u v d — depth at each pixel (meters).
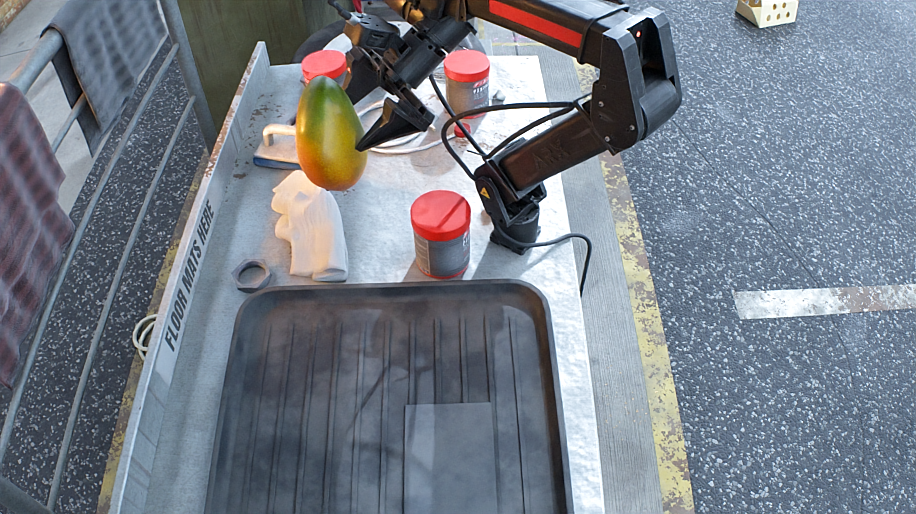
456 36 0.744
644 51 0.602
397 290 0.845
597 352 1.698
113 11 1.111
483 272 0.877
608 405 1.594
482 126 1.075
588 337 1.730
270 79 1.205
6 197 0.813
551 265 0.879
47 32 0.924
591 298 1.812
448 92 1.066
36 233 0.892
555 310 0.832
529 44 2.672
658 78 0.588
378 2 2.591
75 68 0.988
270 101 1.156
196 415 0.753
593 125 0.613
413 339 0.807
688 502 1.403
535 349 0.790
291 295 0.851
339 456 0.710
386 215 0.953
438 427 0.727
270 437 0.728
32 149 0.871
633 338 1.719
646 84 0.581
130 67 1.204
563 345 0.797
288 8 1.832
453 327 0.817
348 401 0.756
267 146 1.034
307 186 0.922
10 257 0.827
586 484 0.678
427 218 0.814
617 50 0.533
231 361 0.777
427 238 0.812
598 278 1.856
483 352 0.792
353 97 0.824
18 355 0.893
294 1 1.813
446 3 0.685
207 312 0.854
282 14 1.847
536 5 0.596
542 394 0.750
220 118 2.159
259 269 0.899
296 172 0.954
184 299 0.838
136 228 1.307
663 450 1.500
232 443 0.722
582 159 0.680
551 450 0.701
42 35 0.939
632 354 1.686
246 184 1.014
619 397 1.607
